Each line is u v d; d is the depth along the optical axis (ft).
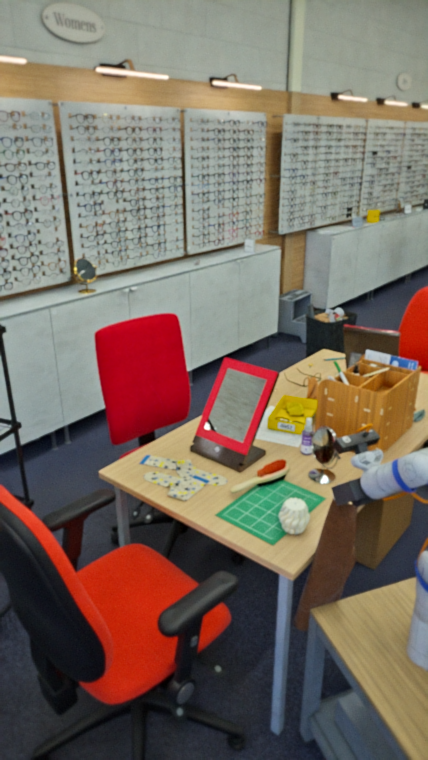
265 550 5.160
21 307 10.215
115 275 12.623
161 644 4.965
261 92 15.122
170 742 5.929
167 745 5.900
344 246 19.025
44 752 5.619
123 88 11.634
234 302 14.899
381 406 6.320
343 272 19.458
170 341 8.678
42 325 10.379
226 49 13.765
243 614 7.528
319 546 5.001
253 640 7.136
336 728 5.560
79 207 11.064
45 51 10.187
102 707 5.835
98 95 11.212
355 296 20.719
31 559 3.849
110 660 4.354
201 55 13.174
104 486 10.326
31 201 10.226
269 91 15.376
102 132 11.042
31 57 10.013
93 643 4.180
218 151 13.512
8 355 9.980
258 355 16.597
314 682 5.521
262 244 16.332
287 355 16.590
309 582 5.169
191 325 13.745
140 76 11.893
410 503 8.946
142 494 5.984
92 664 4.270
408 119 22.745
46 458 11.244
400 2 19.931
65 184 11.136
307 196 17.476
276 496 5.930
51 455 11.350
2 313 9.862
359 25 18.207
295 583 8.052
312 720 5.675
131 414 8.398
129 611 5.320
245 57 14.369
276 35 15.103
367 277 21.125
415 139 22.825
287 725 6.098
